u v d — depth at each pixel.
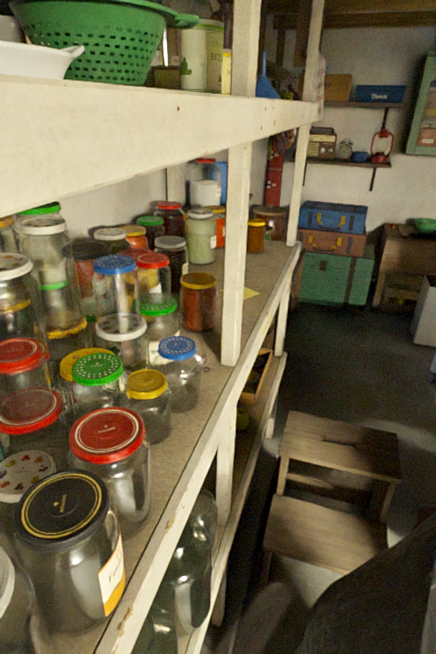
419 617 0.569
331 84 2.958
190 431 0.676
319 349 2.888
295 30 3.120
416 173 3.302
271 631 1.338
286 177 3.600
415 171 3.298
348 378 2.589
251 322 1.020
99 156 0.247
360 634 0.639
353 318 3.327
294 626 1.353
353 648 0.628
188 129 0.369
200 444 0.650
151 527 0.523
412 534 0.740
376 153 3.196
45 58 0.329
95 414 0.500
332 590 0.782
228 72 0.811
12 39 0.838
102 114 0.243
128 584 0.461
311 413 2.285
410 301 3.580
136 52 0.507
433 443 2.108
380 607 0.664
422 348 2.940
